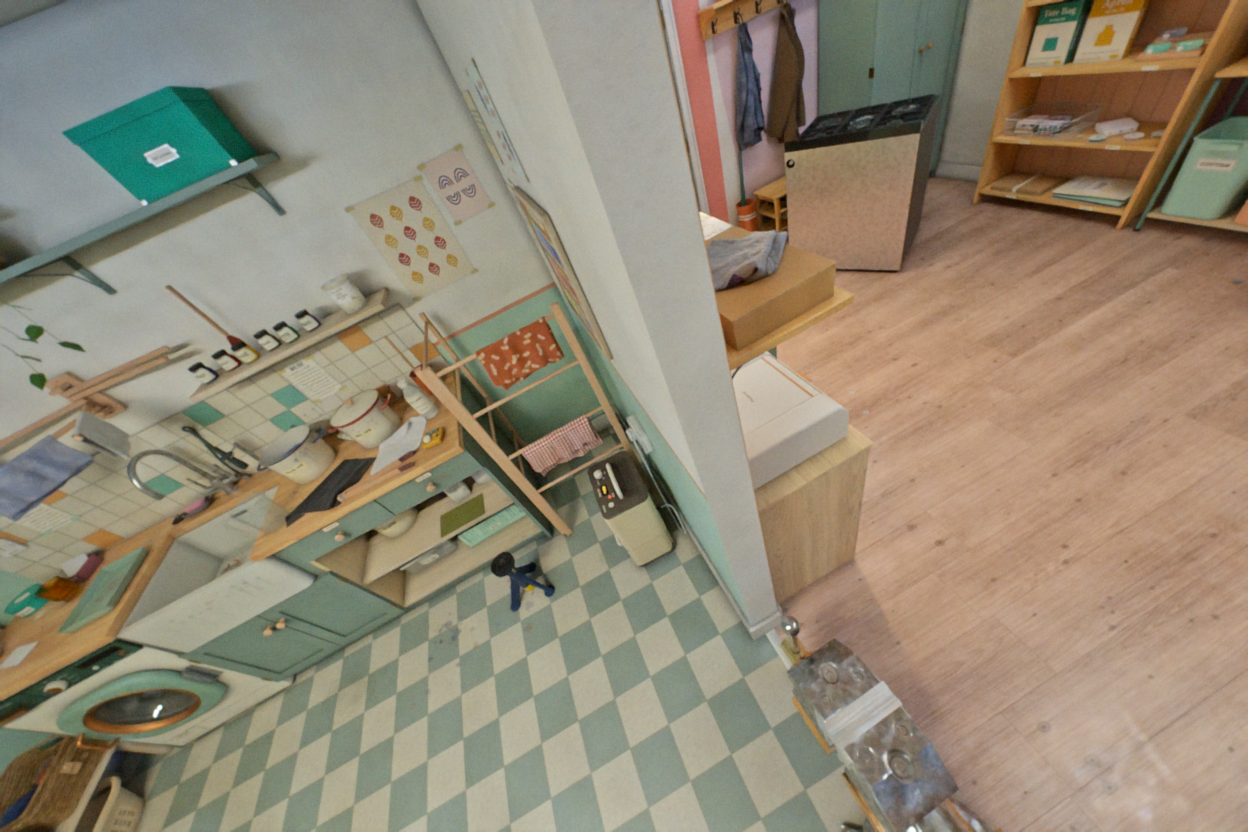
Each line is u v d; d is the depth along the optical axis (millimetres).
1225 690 1140
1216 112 2159
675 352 632
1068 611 1356
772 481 1170
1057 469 1665
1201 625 1240
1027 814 1101
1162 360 1838
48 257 1177
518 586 1969
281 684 2054
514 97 628
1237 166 1996
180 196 1208
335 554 1836
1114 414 1743
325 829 1601
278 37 1258
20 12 1048
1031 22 2430
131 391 1620
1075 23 2276
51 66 1135
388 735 1773
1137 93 2351
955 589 1495
